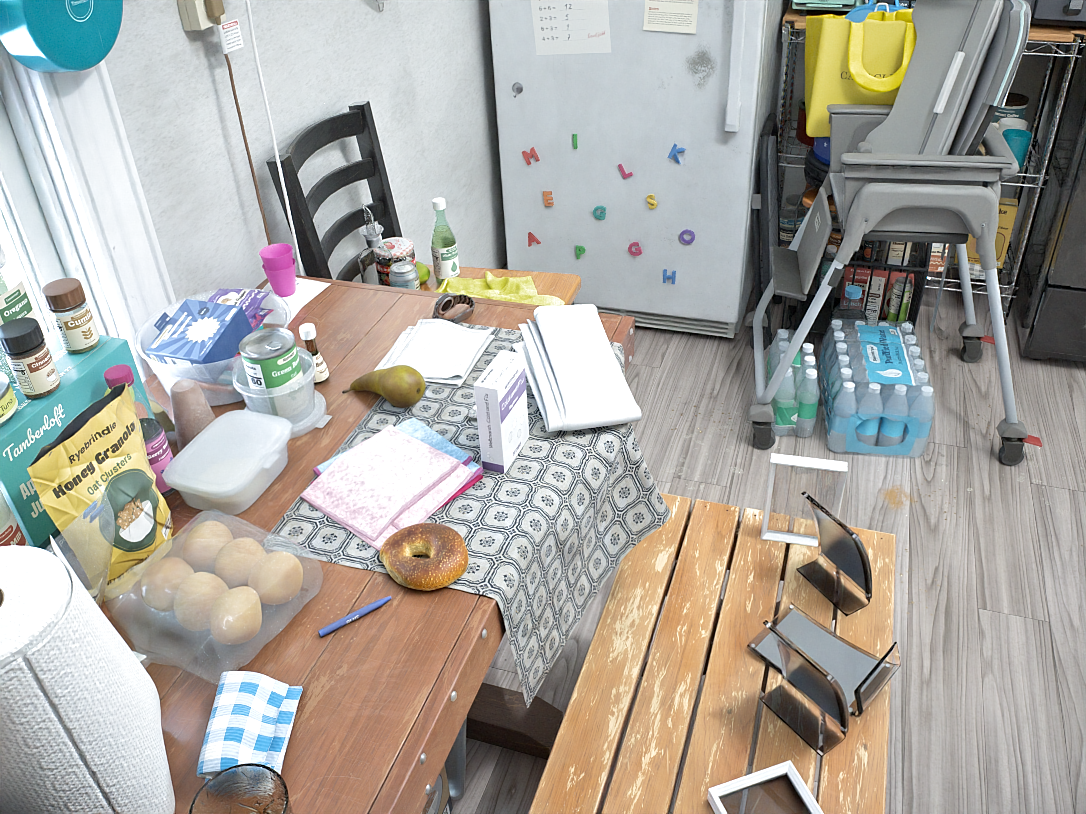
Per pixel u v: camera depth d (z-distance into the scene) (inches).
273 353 48.81
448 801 64.32
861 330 100.89
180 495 47.04
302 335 53.04
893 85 89.02
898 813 63.42
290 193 66.98
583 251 111.46
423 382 51.63
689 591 56.64
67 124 49.62
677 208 104.60
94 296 55.24
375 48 81.26
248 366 49.08
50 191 50.91
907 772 65.97
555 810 45.18
